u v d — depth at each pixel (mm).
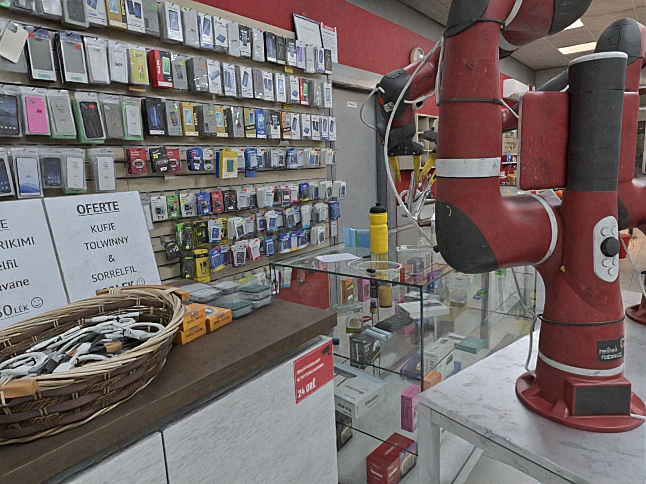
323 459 1006
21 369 619
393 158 1233
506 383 863
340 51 3667
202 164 2544
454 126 689
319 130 3383
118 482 613
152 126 2263
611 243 695
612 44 1004
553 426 719
